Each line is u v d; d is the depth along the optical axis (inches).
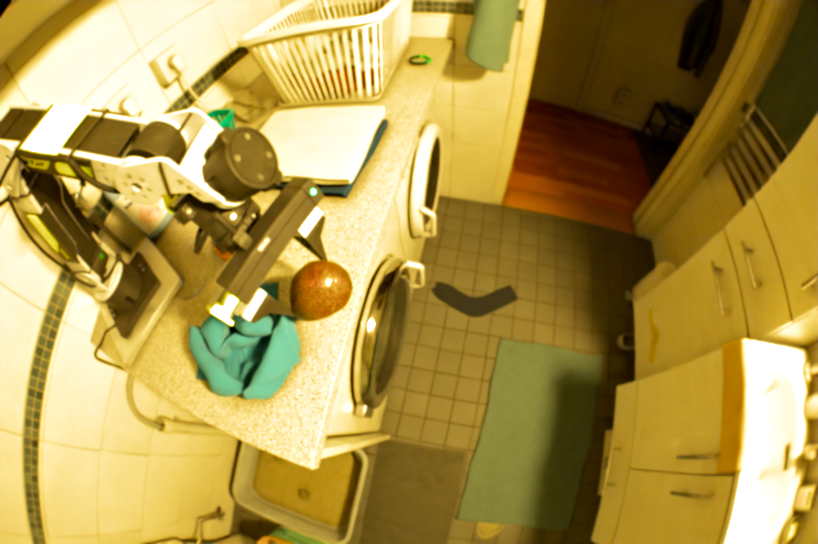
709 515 12.50
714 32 33.00
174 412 28.81
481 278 57.14
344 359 16.98
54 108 4.36
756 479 13.73
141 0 10.81
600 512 29.85
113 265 14.58
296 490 39.92
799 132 11.75
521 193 65.39
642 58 55.79
